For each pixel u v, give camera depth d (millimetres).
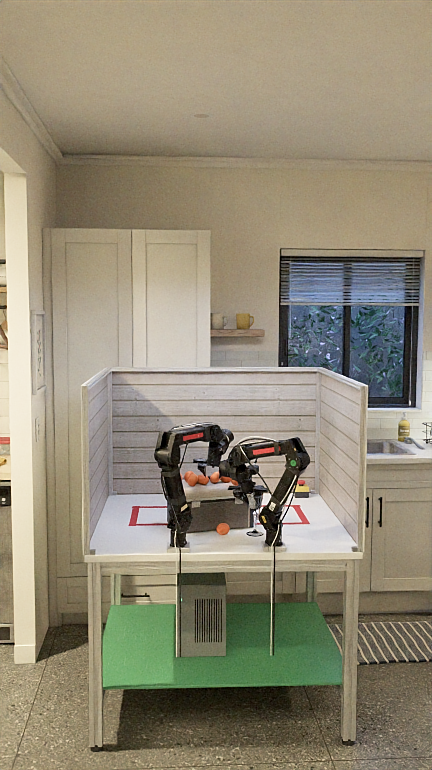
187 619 3218
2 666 3652
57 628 4088
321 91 3135
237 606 3789
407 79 2972
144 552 2894
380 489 4179
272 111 3449
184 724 3146
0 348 4030
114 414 3768
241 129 3790
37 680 3515
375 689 3445
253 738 3045
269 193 4550
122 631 3488
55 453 4002
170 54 2693
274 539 2901
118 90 3133
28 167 3530
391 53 2675
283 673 3090
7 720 3173
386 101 3280
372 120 3604
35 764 2867
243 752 2949
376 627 4097
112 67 2840
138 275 3945
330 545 2991
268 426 3811
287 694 3395
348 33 2485
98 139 4025
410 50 2645
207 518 3157
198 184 4513
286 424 3815
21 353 3546
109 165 4450
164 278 3964
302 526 3255
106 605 4104
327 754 2938
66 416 3988
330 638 3423
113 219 4495
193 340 4008
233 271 4579
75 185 4459
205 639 3230
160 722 3160
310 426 3822
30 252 3573
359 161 4523
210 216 4536
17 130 3263
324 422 3690
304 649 3311
